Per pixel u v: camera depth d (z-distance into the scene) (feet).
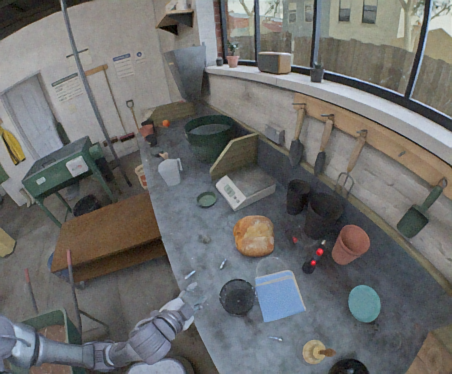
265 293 1.934
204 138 3.341
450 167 0.871
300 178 2.814
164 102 10.054
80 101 7.329
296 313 1.722
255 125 3.533
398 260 1.557
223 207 3.035
